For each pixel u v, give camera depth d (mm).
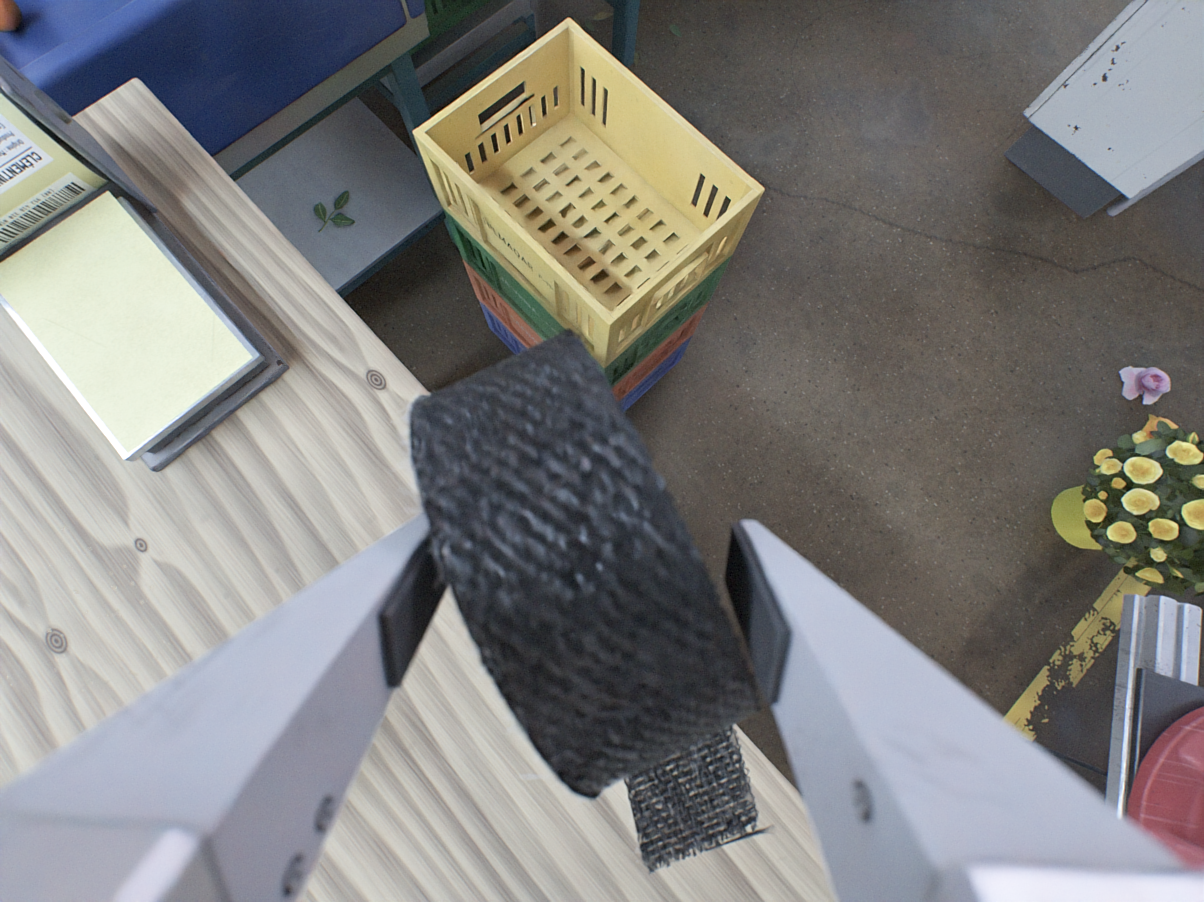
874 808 52
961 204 1476
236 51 660
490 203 712
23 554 403
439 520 87
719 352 1363
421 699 387
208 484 417
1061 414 1348
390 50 804
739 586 97
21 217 396
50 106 394
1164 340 1400
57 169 389
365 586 79
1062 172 1437
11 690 382
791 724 74
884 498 1290
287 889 55
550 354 105
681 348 1229
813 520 1275
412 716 384
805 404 1338
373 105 1502
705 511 1274
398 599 79
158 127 487
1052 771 52
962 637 1224
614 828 372
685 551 83
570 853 368
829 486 1294
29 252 415
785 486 1291
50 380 433
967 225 1462
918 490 1297
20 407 427
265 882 52
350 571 82
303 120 791
